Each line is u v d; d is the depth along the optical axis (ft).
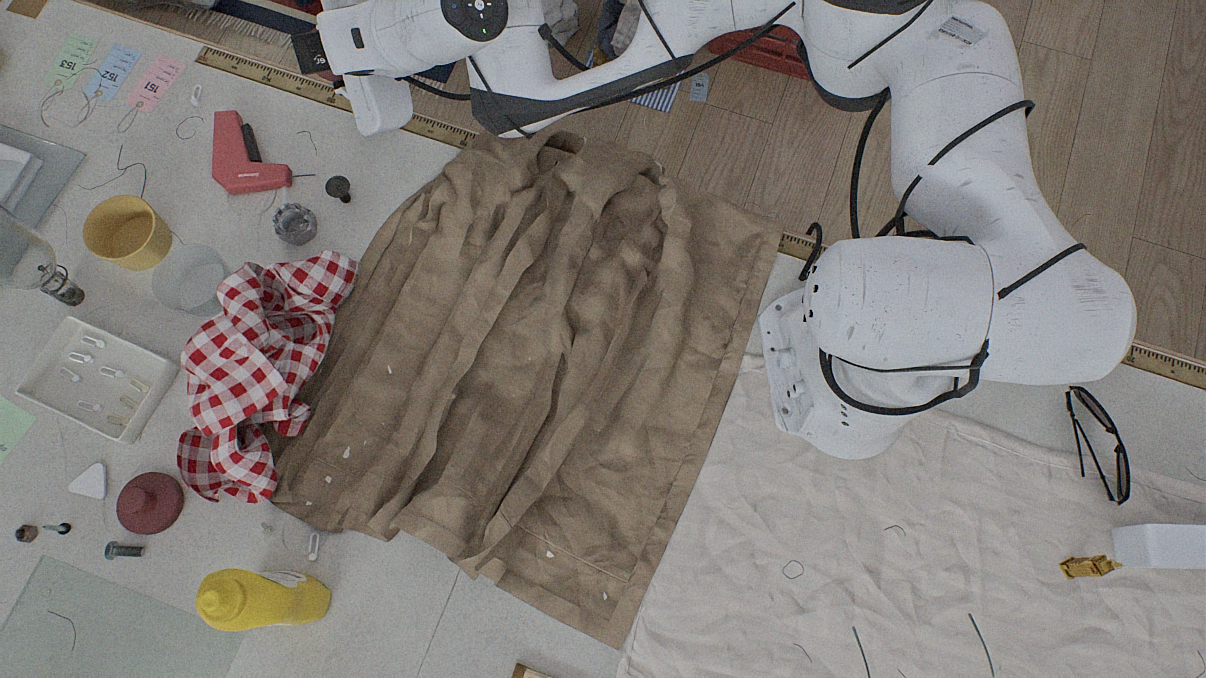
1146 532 2.826
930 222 2.319
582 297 3.211
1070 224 6.654
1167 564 2.780
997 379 2.104
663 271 3.236
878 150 6.872
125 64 3.687
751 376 3.225
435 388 3.111
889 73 2.446
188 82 3.659
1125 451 2.944
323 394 3.180
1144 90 7.033
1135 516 3.055
